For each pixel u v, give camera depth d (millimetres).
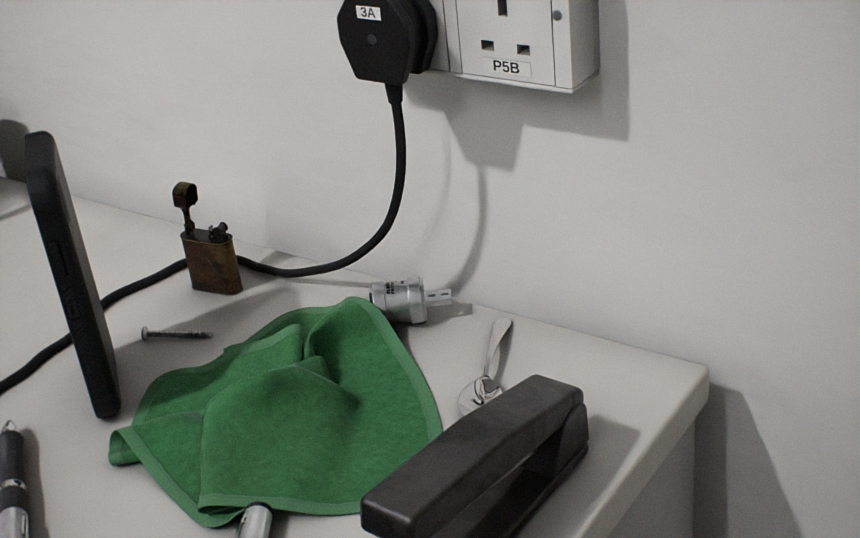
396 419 632
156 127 871
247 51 775
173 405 664
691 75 594
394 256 786
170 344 726
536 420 540
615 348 672
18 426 665
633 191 649
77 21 866
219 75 802
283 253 816
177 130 858
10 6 907
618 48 611
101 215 902
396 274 793
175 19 802
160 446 619
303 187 807
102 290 796
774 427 669
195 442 619
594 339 683
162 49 825
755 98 579
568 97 644
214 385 678
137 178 915
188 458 613
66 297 612
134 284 787
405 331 711
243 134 817
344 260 737
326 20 721
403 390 656
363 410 642
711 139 605
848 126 558
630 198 652
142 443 619
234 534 567
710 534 738
